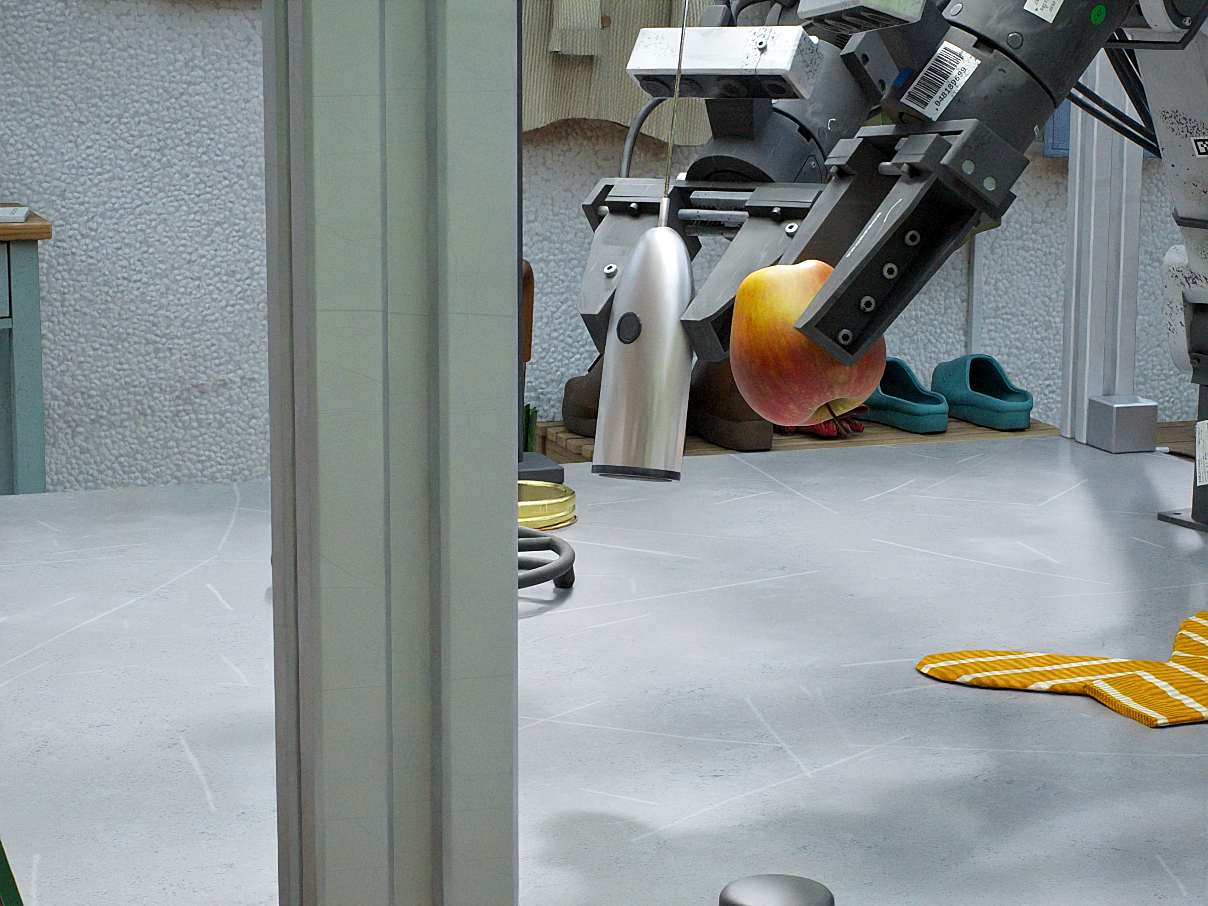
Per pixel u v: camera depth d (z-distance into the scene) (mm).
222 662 1426
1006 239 4298
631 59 1311
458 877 538
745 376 1065
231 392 3917
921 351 4281
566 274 4059
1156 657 1444
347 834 529
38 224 3505
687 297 1252
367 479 518
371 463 518
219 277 3882
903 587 1596
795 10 1380
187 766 1249
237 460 3937
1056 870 1115
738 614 1531
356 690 525
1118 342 2036
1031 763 1259
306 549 522
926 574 1628
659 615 1528
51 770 1242
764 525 1760
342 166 506
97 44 3767
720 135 1314
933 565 1651
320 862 529
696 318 1241
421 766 541
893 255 1048
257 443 3943
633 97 3923
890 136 1104
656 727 1314
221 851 1134
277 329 537
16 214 3512
